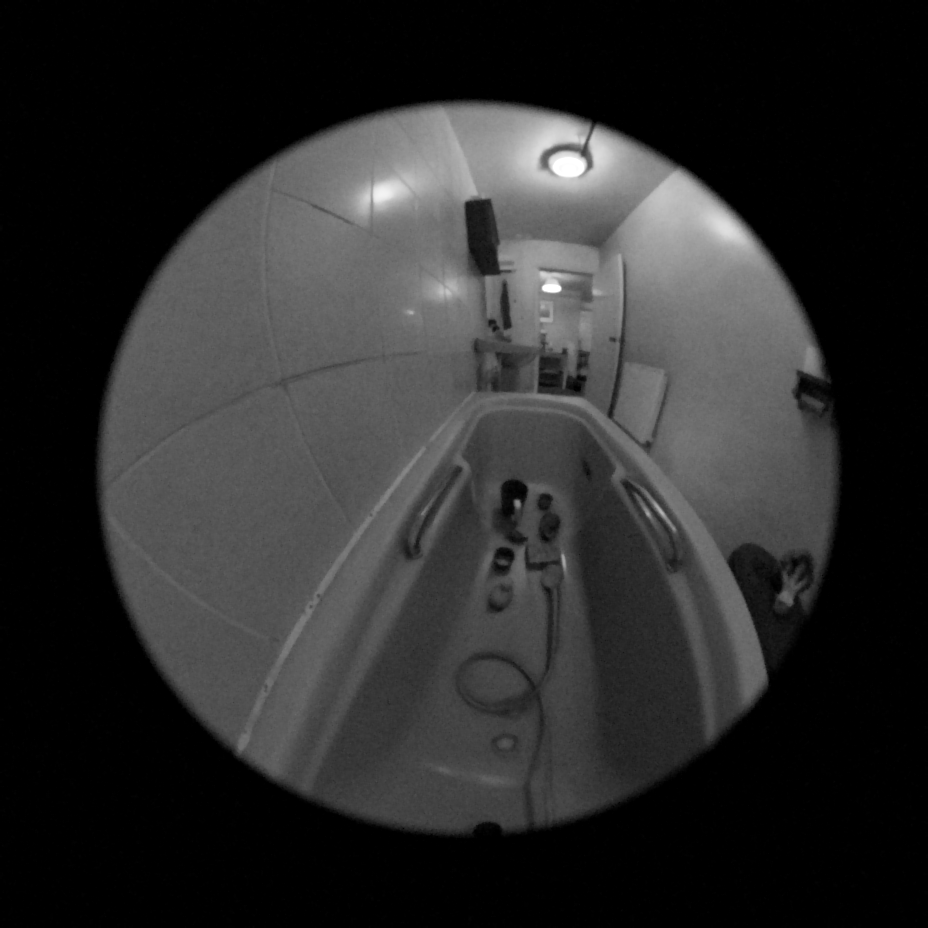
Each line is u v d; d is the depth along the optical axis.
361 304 0.218
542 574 0.545
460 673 0.324
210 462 0.078
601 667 0.260
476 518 0.639
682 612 0.150
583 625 0.391
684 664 0.091
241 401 0.101
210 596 0.056
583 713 0.188
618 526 0.402
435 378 0.557
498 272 1.024
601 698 0.195
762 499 0.230
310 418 0.189
